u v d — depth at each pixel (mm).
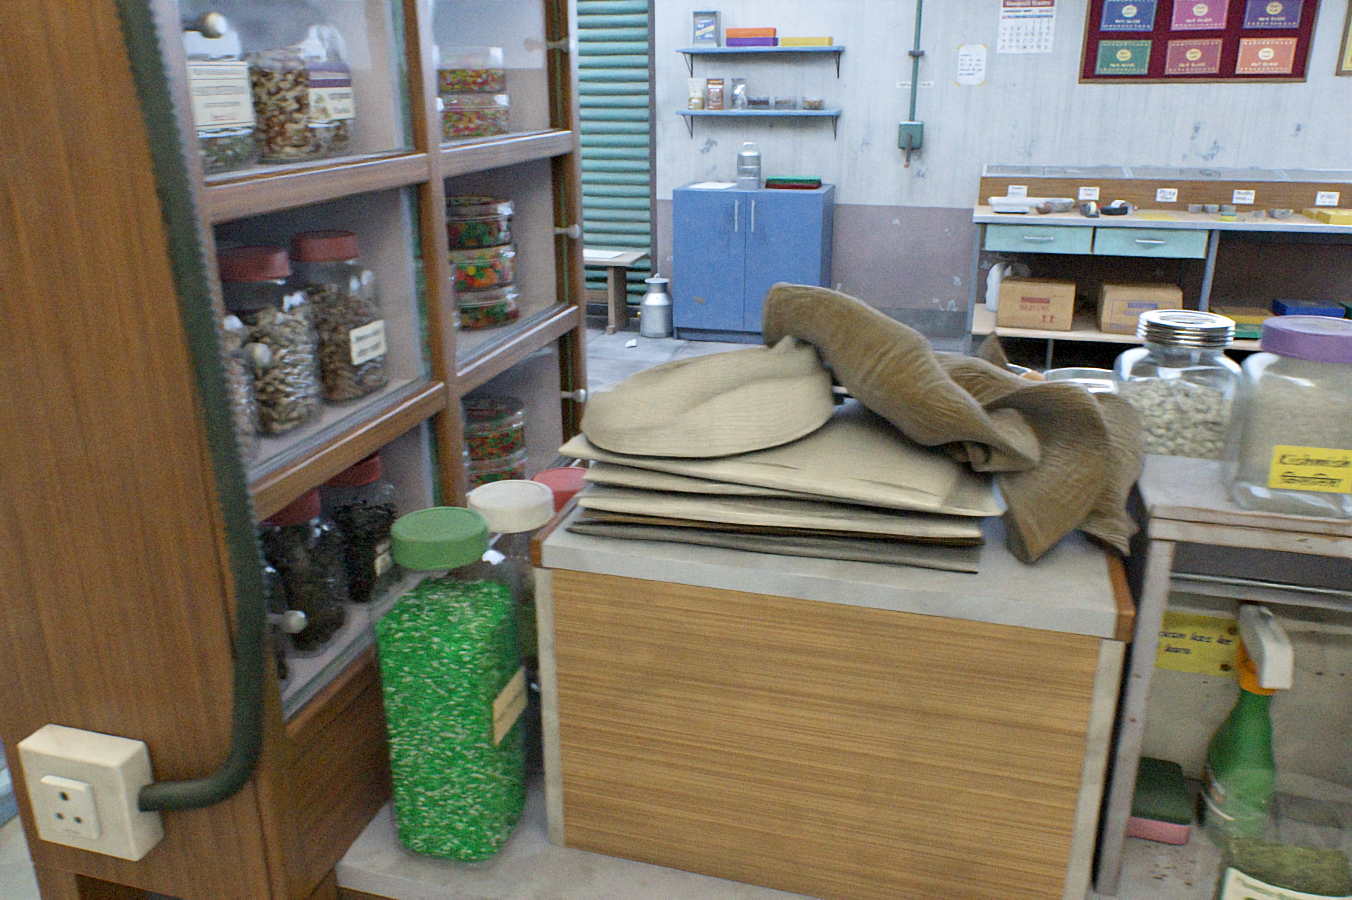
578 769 991
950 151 5874
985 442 851
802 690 896
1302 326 826
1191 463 955
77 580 871
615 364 5703
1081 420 888
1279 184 5190
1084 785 851
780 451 919
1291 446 816
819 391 929
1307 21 5210
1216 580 875
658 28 6102
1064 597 822
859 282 6245
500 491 1094
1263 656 948
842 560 887
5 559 887
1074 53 5551
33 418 827
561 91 1393
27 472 848
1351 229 4789
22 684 931
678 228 5970
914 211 6030
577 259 1465
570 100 1394
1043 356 5806
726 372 911
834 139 6027
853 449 923
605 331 6447
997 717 853
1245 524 821
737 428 894
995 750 863
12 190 763
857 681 879
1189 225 4968
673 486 896
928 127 5866
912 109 5770
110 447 815
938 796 892
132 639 875
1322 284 5571
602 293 6410
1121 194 5401
